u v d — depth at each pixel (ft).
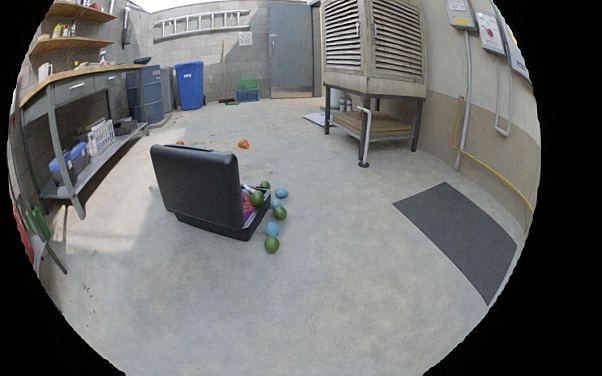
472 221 2.513
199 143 6.775
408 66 4.502
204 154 2.366
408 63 4.529
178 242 2.833
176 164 2.502
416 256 2.292
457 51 3.562
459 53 3.513
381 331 1.388
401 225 2.968
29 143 2.109
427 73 5.049
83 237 2.435
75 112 4.606
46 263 1.306
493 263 1.365
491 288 0.926
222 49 12.995
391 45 4.229
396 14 3.987
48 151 3.102
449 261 1.973
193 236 2.987
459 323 0.869
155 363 0.913
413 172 4.562
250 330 1.620
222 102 13.479
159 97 9.208
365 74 4.433
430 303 1.481
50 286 0.880
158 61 12.221
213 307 1.874
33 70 1.729
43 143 2.843
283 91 14.232
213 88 13.872
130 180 4.507
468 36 2.849
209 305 1.893
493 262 1.383
